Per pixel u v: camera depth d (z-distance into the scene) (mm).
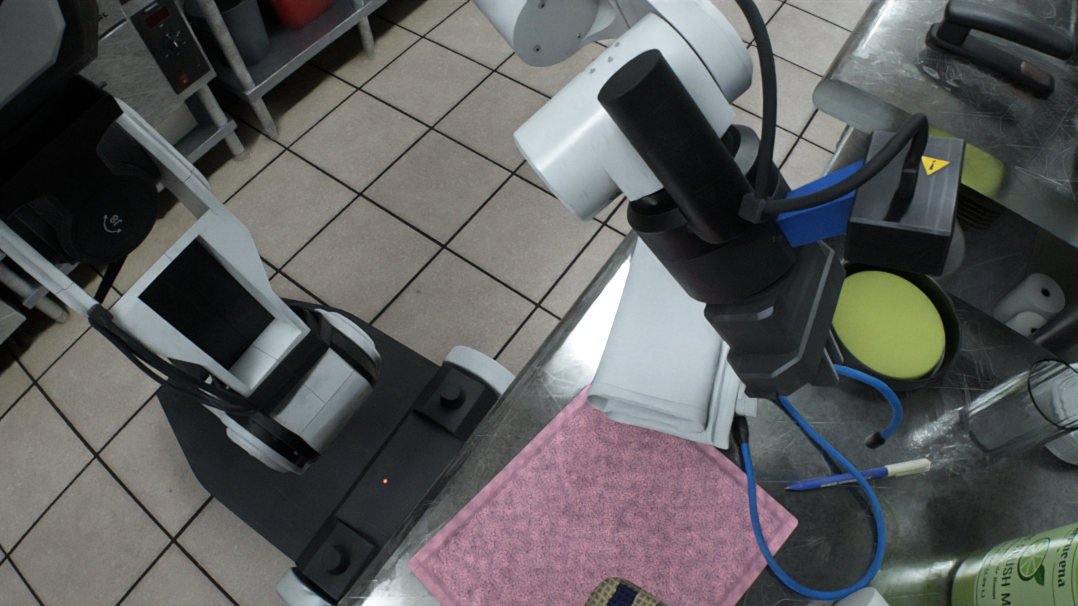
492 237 1574
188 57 1348
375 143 1735
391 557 495
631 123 259
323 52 1936
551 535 498
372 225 1594
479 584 480
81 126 436
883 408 553
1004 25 542
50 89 395
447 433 1126
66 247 486
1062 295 795
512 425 548
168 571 1176
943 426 543
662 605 469
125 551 1192
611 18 347
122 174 498
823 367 413
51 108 422
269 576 1177
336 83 1862
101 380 1381
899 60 585
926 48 596
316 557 1000
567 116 298
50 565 1171
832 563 488
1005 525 497
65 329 1448
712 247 323
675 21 281
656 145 263
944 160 269
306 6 1652
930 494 513
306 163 1701
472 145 1728
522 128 316
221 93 1853
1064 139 537
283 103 1823
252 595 1158
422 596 480
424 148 1724
